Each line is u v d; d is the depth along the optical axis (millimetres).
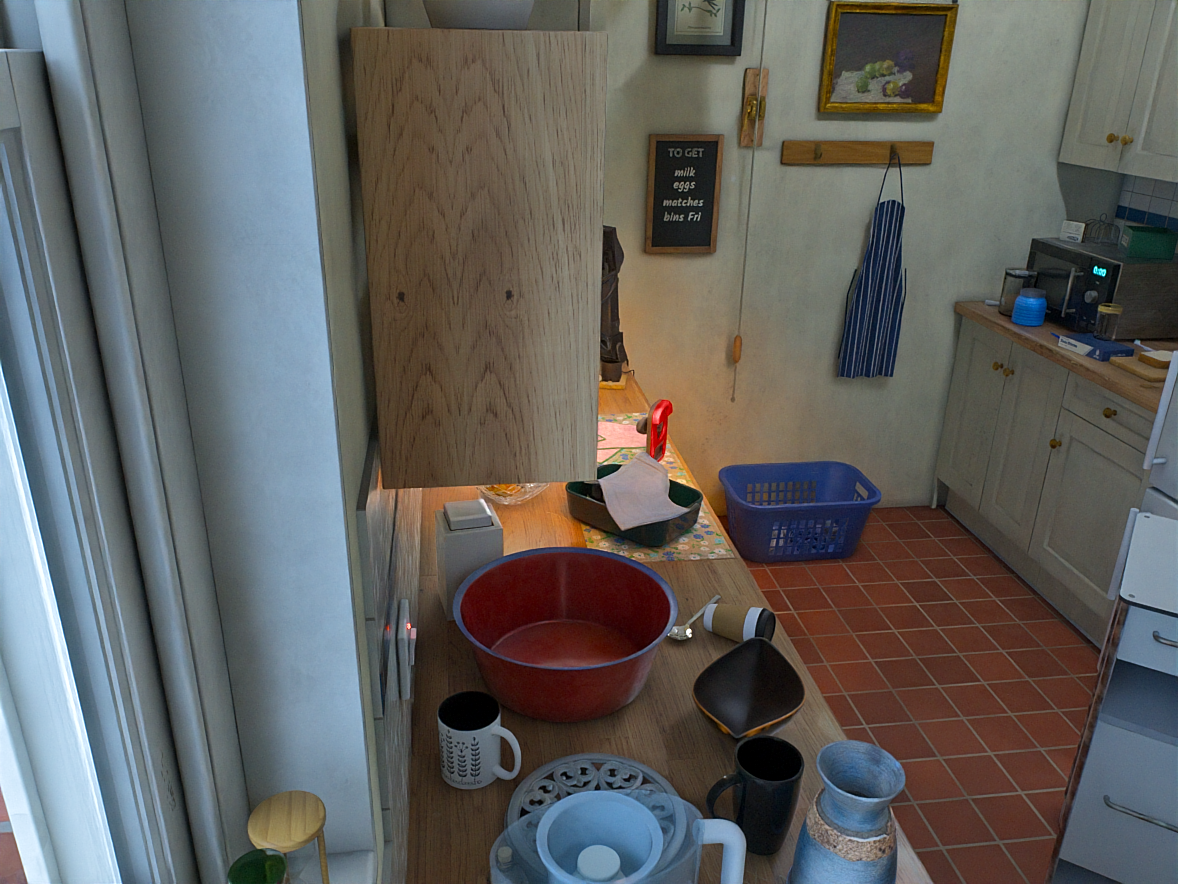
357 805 803
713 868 1112
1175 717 1854
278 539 697
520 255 855
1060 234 3494
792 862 1122
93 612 562
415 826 1165
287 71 577
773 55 3274
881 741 2671
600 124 820
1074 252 3293
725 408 3772
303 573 711
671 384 3700
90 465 537
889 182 3506
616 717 1362
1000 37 3356
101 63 511
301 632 731
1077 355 3072
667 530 1804
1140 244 3178
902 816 2408
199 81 573
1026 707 2821
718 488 3910
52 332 502
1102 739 1878
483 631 1488
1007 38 3361
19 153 469
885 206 3476
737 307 3614
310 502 690
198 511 669
